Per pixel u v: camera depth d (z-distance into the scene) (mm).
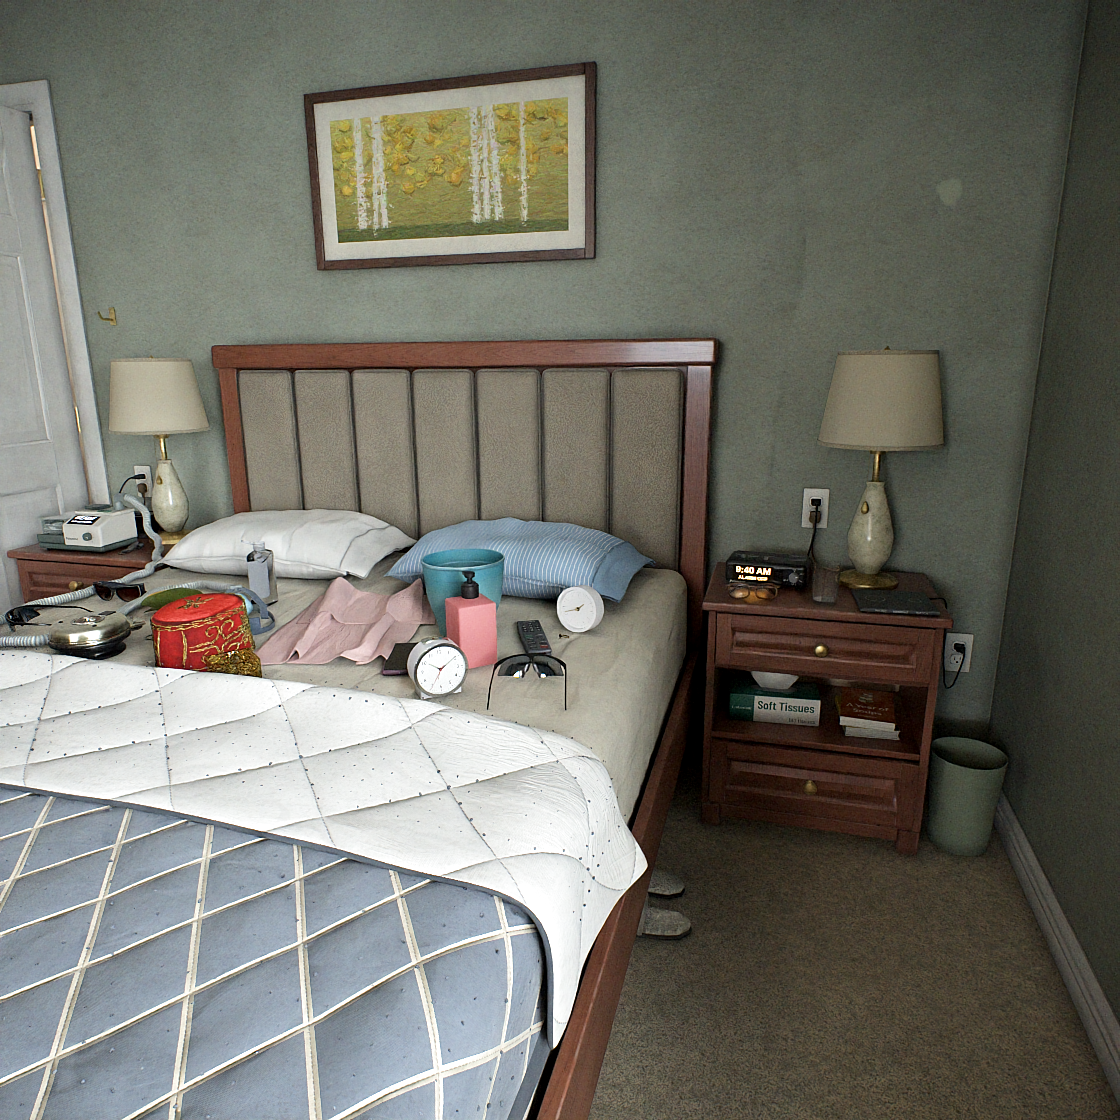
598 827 1062
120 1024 693
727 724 2076
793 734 2018
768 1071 1381
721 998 1540
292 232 2493
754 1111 1308
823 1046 1431
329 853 931
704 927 1733
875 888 1856
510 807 993
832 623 1873
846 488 2221
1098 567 1569
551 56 2163
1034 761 1869
